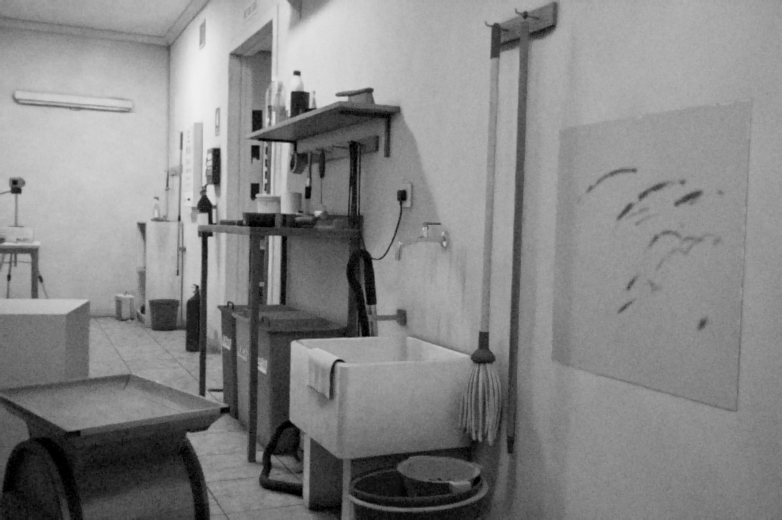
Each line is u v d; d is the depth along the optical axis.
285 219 3.395
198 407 1.849
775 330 1.458
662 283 1.716
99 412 1.831
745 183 1.519
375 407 2.261
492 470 2.340
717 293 1.580
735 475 1.539
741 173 1.528
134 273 7.668
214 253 5.825
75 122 7.376
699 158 1.624
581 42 1.974
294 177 4.090
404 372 2.293
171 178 7.583
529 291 2.173
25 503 1.790
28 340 2.114
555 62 2.071
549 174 2.092
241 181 5.477
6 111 7.132
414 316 2.816
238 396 3.690
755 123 1.501
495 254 2.331
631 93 1.810
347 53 3.421
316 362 2.356
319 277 3.732
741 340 1.527
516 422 2.227
